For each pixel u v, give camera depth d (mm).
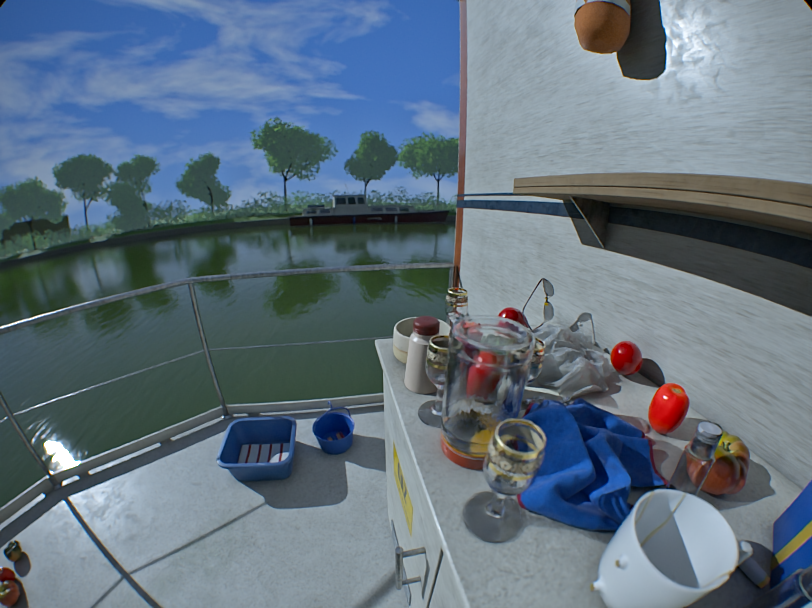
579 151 549
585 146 529
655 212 398
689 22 221
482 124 946
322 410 1440
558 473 257
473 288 1176
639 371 458
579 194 415
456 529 223
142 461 948
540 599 154
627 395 395
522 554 194
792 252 188
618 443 259
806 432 161
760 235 229
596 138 494
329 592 625
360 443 1236
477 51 874
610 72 408
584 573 167
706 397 321
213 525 767
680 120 309
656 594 93
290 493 954
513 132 778
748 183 166
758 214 170
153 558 587
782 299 207
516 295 877
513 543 205
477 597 163
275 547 740
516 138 769
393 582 668
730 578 112
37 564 364
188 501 832
